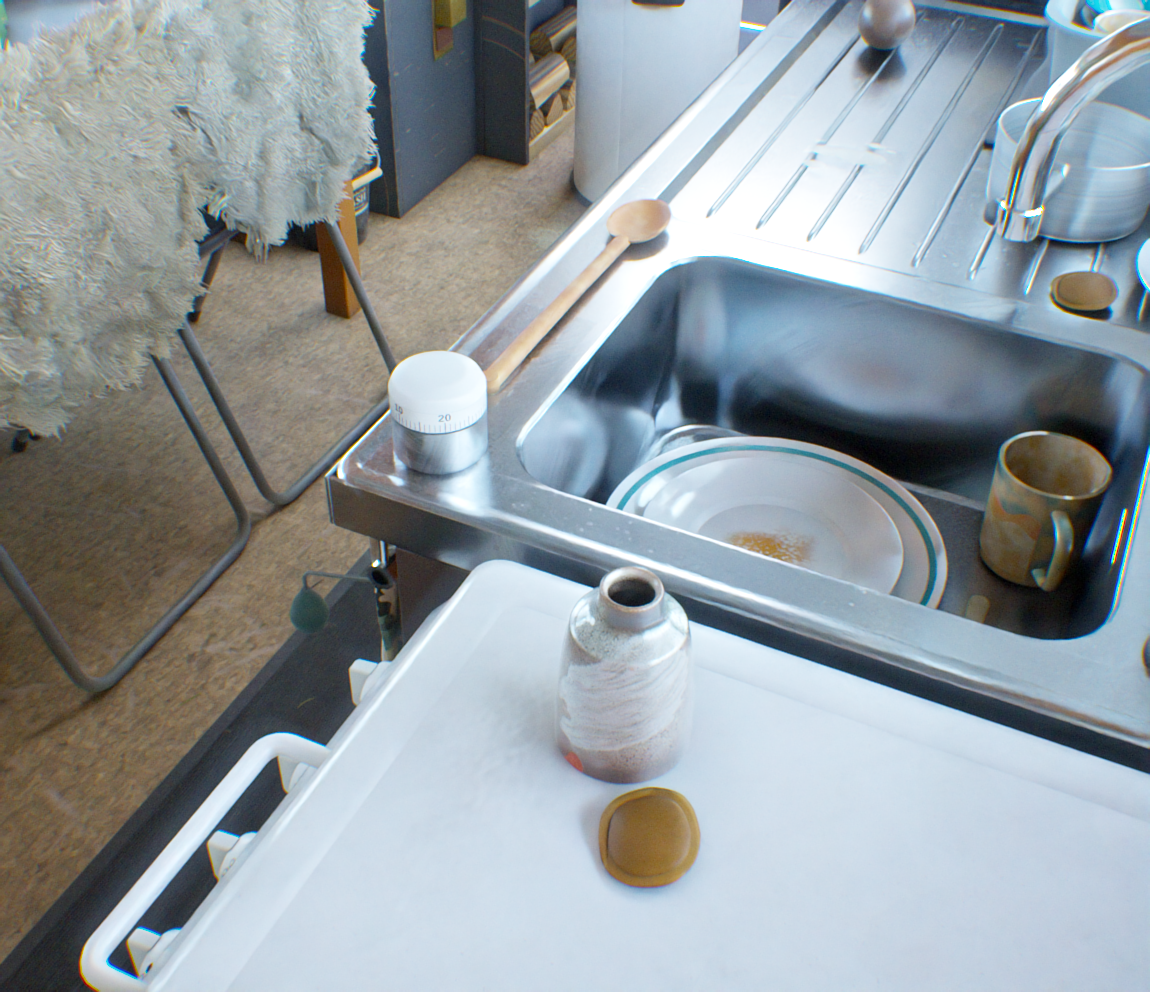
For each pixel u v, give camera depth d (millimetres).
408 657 756
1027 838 672
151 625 2018
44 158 1549
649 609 643
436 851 658
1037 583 1016
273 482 2281
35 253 1574
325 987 602
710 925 630
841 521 1068
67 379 1690
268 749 716
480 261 2858
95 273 1682
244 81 1850
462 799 682
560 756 705
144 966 717
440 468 873
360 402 2462
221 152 1812
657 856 647
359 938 621
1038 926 634
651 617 646
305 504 2239
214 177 1849
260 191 1912
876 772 702
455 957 615
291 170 1995
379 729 713
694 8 2705
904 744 717
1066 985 611
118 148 1665
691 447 1127
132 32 1644
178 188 1779
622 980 608
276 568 2119
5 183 1517
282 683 1929
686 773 698
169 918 1635
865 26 1435
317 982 603
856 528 1060
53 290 1617
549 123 3277
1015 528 1018
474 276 2811
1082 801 691
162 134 1735
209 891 1665
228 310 2688
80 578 2091
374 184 2962
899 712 730
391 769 696
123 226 1696
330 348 2594
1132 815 684
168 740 1851
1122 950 626
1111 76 732
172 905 1649
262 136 1876
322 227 2562
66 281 1653
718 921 632
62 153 1584
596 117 2898
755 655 760
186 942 617
